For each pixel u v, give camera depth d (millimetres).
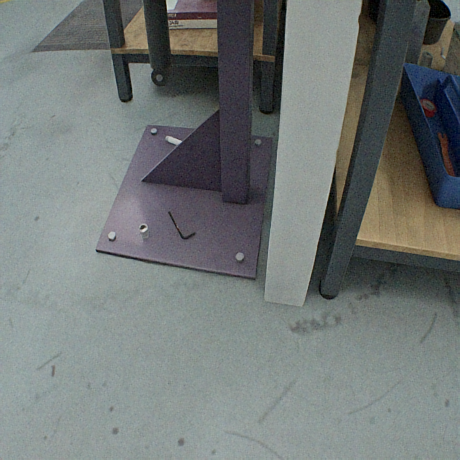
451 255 728
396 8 435
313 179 633
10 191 1129
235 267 945
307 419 743
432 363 792
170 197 1077
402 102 1018
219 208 1052
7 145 1269
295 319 877
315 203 668
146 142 1215
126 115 1323
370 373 792
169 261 957
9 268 958
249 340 850
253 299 909
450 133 919
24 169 1186
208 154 1002
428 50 1248
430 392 752
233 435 729
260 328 866
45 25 1898
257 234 1001
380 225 770
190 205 1060
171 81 1439
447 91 1008
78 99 1403
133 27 1313
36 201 1099
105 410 754
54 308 892
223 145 933
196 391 784
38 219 1057
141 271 955
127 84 1327
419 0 935
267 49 1143
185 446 716
